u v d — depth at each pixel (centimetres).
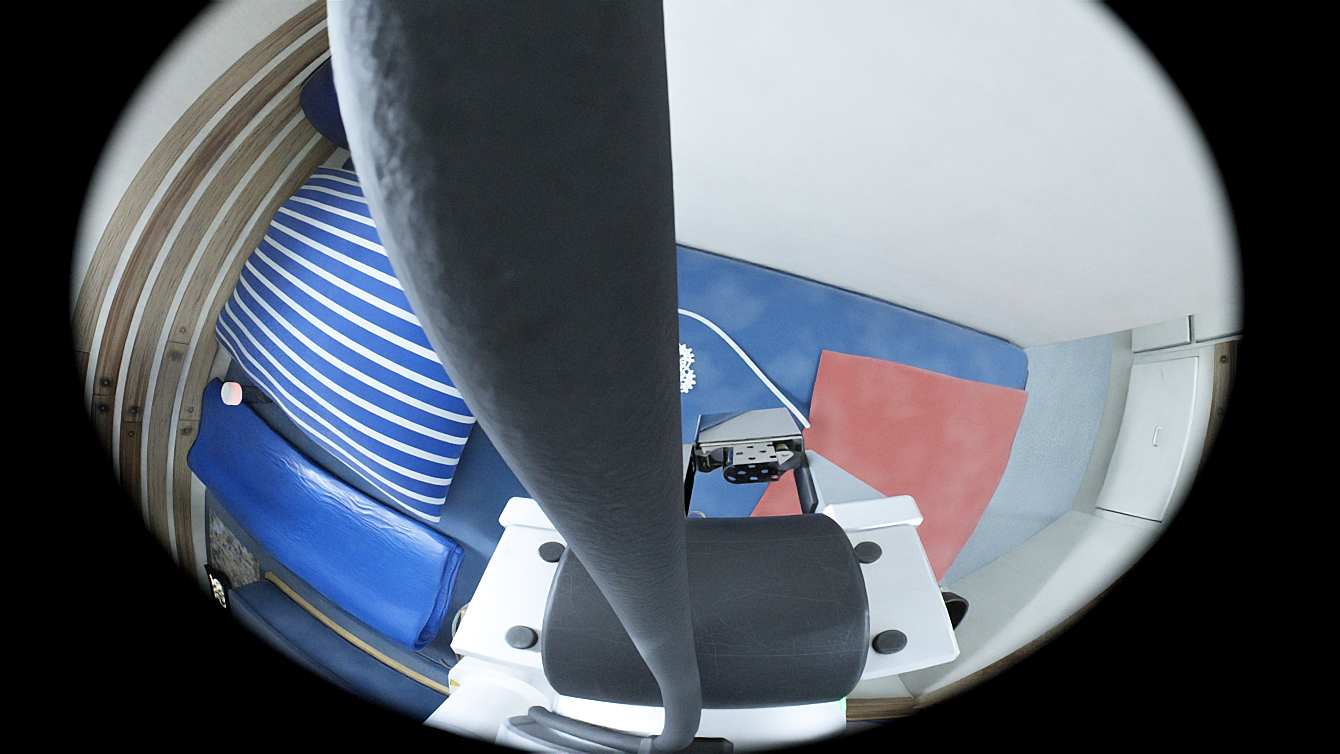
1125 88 6.2
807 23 11.6
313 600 30.3
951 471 31.7
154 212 26.3
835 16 10.7
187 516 31.9
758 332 39.3
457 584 32.1
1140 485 42.6
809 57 13.6
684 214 36.3
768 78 15.9
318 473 35.4
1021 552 59.0
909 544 5.5
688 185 30.3
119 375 24.0
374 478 30.3
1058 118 9.9
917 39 10.1
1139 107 6.4
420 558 30.2
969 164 15.9
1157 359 56.2
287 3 26.5
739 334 39.4
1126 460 52.2
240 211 41.4
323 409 30.5
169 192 27.6
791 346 38.5
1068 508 63.2
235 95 30.3
